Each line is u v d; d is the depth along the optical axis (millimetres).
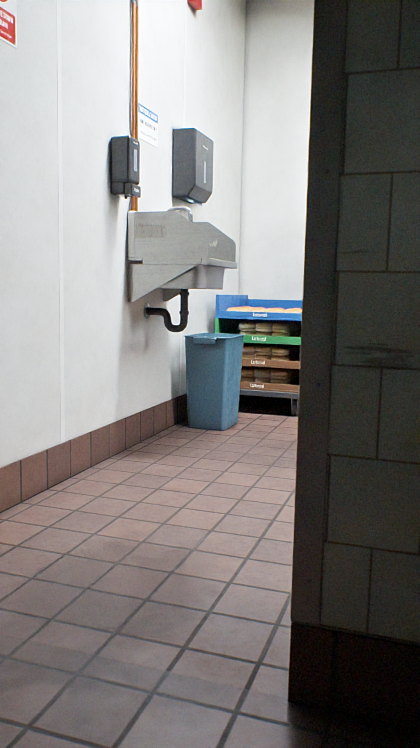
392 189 1009
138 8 2782
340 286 1052
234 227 4377
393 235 1017
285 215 4401
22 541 1866
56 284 2339
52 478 2378
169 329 3053
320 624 1130
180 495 2314
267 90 4344
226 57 4001
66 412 2458
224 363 3332
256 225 4475
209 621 1436
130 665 1261
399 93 990
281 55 4288
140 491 2350
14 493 2159
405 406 1041
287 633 1392
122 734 1065
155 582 1622
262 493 2356
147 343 3131
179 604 1511
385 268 1026
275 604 1520
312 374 1082
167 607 1495
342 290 1052
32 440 2254
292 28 4245
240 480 2513
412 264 1012
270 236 4451
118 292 2808
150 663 1269
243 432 3370
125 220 2830
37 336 2245
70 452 2489
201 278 2827
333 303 1057
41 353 2275
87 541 1876
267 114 4363
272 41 4297
